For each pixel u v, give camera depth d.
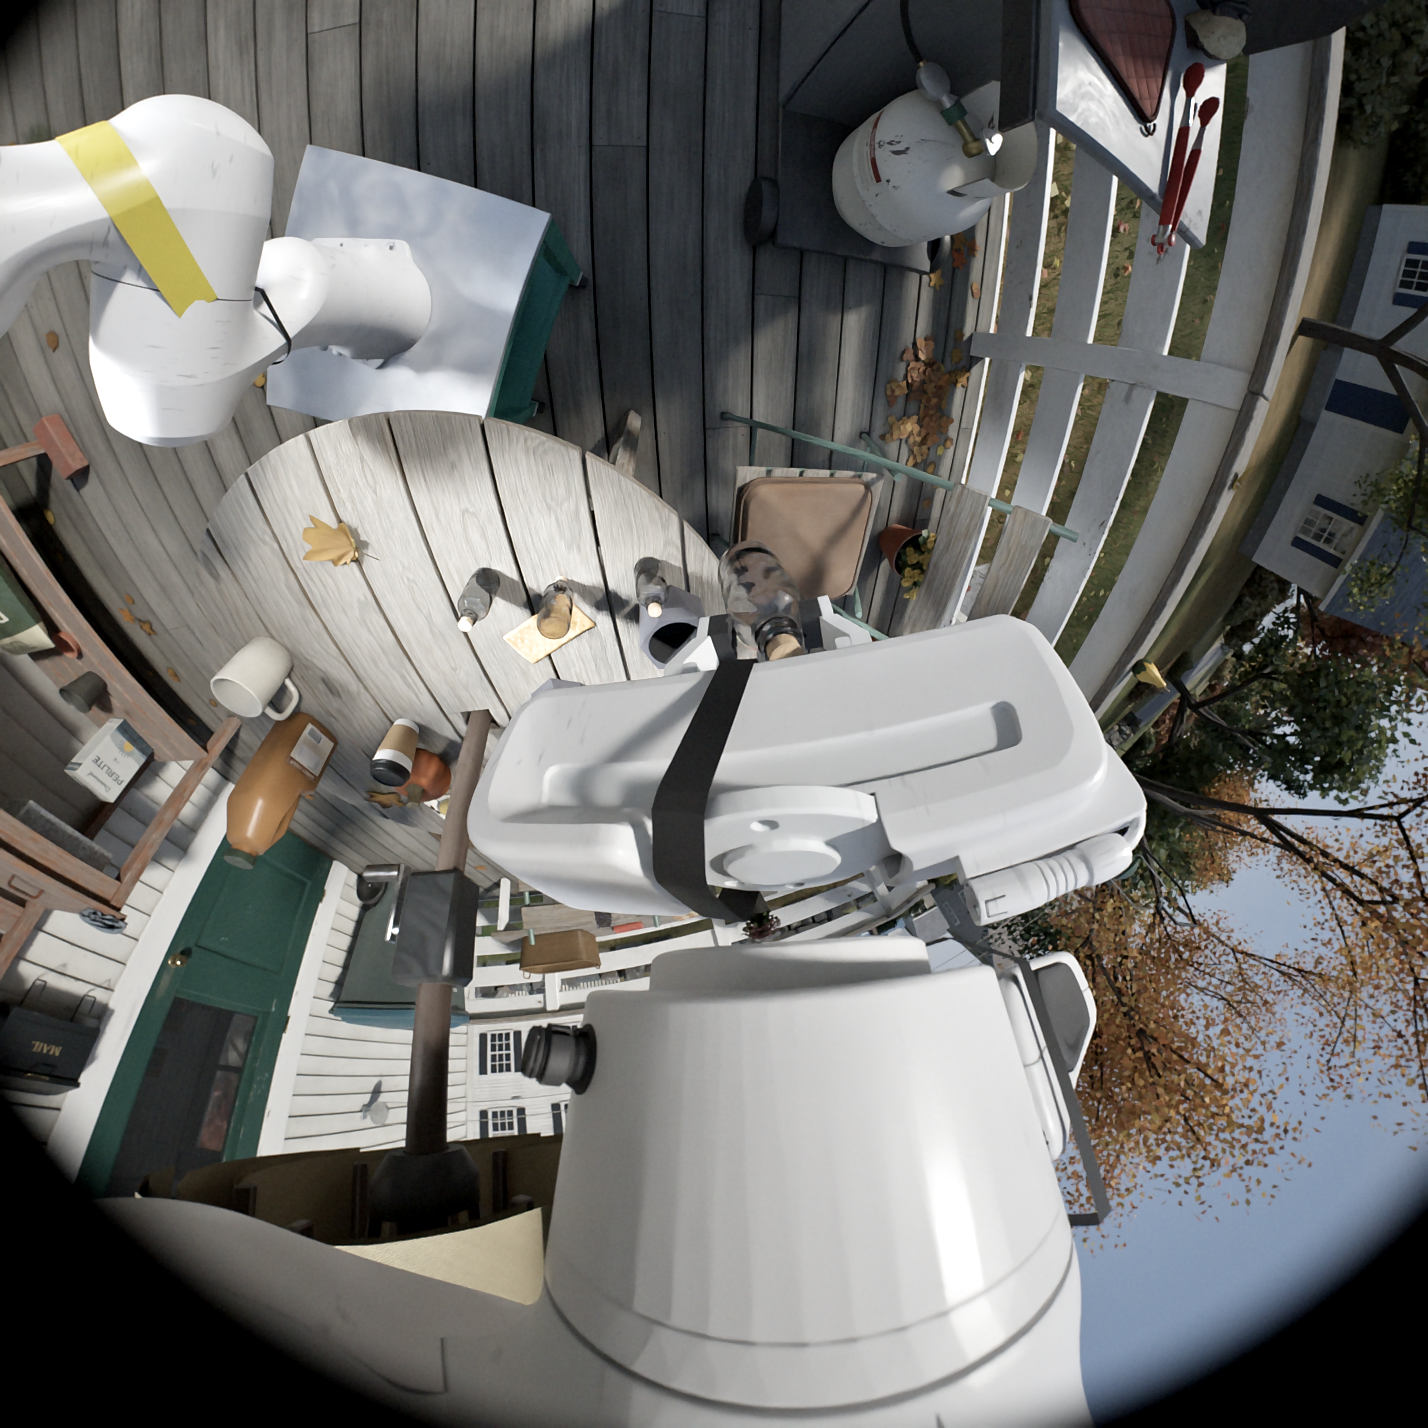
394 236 0.328
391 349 0.384
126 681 0.514
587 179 0.694
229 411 0.166
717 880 0.099
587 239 0.776
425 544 0.400
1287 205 0.307
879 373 1.219
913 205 0.573
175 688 0.773
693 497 1.246
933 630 0.133
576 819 0.087
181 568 0.658
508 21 0.408
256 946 0.814
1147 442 2.799
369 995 1.092
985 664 0.113
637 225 0.795
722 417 1.131
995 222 1.024
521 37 0.442
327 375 0.375
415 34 0.349
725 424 1.158
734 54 0.598
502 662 0.516
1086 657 1.043
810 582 0.908
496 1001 1.642
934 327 1.184
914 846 0.074
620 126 0.643
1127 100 0.202
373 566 0.382
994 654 0.115
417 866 1.819
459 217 0.351
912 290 1.094
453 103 0.480
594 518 0.491
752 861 0.085
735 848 0.085
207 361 0.129
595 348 0.928
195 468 0.585
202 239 0.089
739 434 1.188
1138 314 0.702
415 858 1.768
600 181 0.706
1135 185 0.267
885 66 0.445
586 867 0.076
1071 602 1.087
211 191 0.079
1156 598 0.778
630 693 0.133
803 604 0.177
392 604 0.414
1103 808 0.075
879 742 0.102
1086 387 2.174
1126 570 0.893
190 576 0.684
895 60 0.424
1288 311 0.375
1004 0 0.172
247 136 0.080
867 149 0.538
